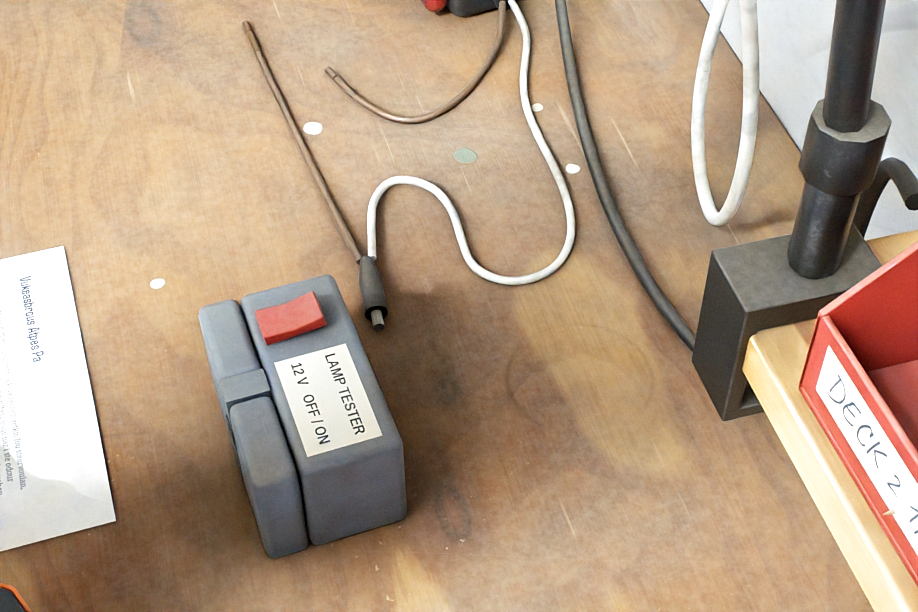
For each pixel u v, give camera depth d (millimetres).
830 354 396
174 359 649
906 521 375
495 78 780
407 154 740
